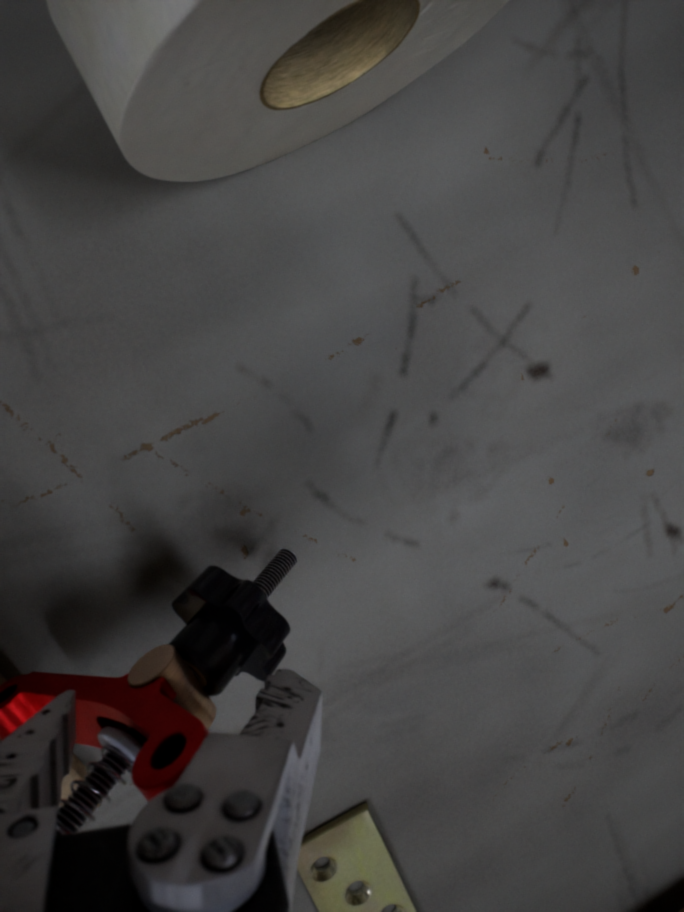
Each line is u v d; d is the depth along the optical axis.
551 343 0.258
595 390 0.266
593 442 0.269
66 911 0.083
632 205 0.258
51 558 0.225
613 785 0.297
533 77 0.240
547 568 0.272
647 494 0.279
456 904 0.286
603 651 0.285
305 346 0.235
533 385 0.259
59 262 0.212
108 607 0.232
